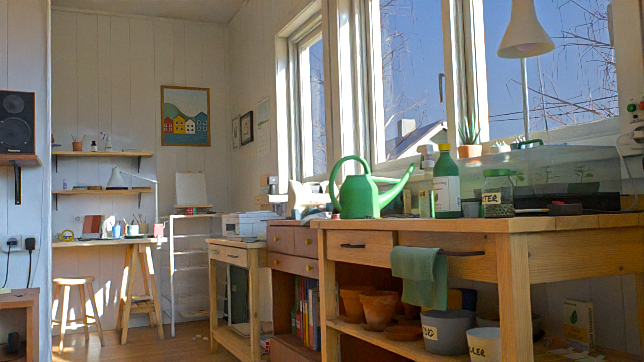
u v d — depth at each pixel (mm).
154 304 4127
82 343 4103
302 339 2612
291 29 3804
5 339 2195
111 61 4745
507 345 1165
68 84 4599
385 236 1610
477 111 2209
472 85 2222
